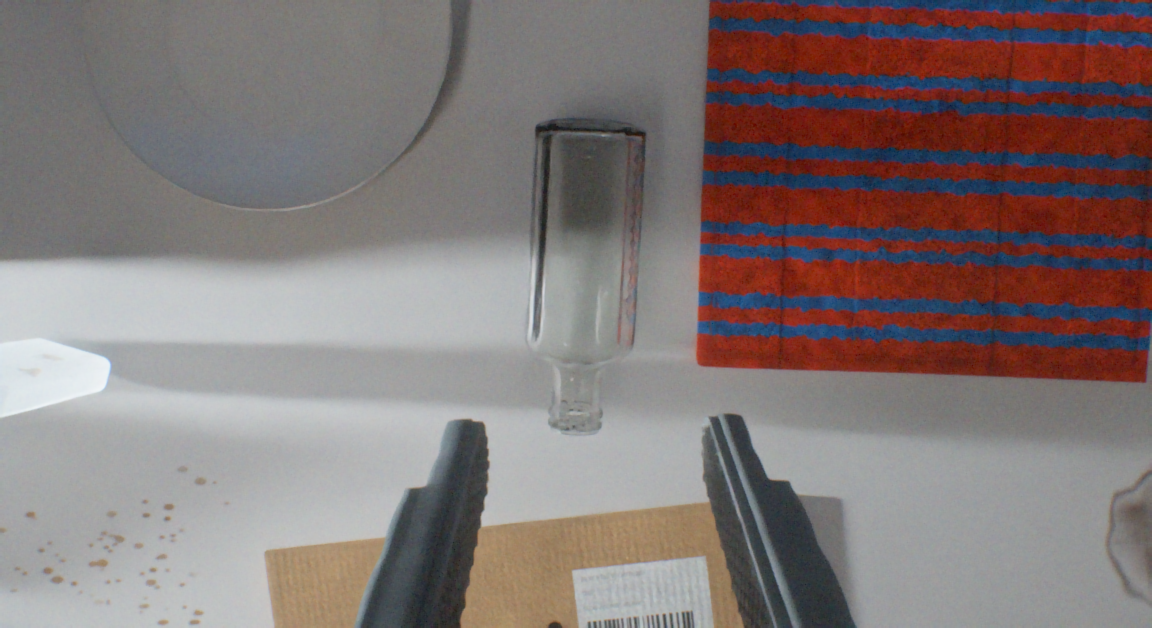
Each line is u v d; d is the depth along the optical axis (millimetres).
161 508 469
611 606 459
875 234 446
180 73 452
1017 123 441
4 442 470
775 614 162
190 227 461
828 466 456
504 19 450
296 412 464
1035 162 441
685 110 450
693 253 453
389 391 462
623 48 449
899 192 444
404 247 458
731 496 205
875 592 459
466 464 220
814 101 443
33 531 472
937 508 455
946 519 456
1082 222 442
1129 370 445
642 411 458
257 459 466
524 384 459
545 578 460
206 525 469
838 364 449
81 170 461
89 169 461
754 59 443
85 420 468
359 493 465
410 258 458
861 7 440
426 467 463
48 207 463
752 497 200
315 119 451
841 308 448
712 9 443
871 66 441
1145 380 445
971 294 445
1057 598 456
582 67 450
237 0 449
